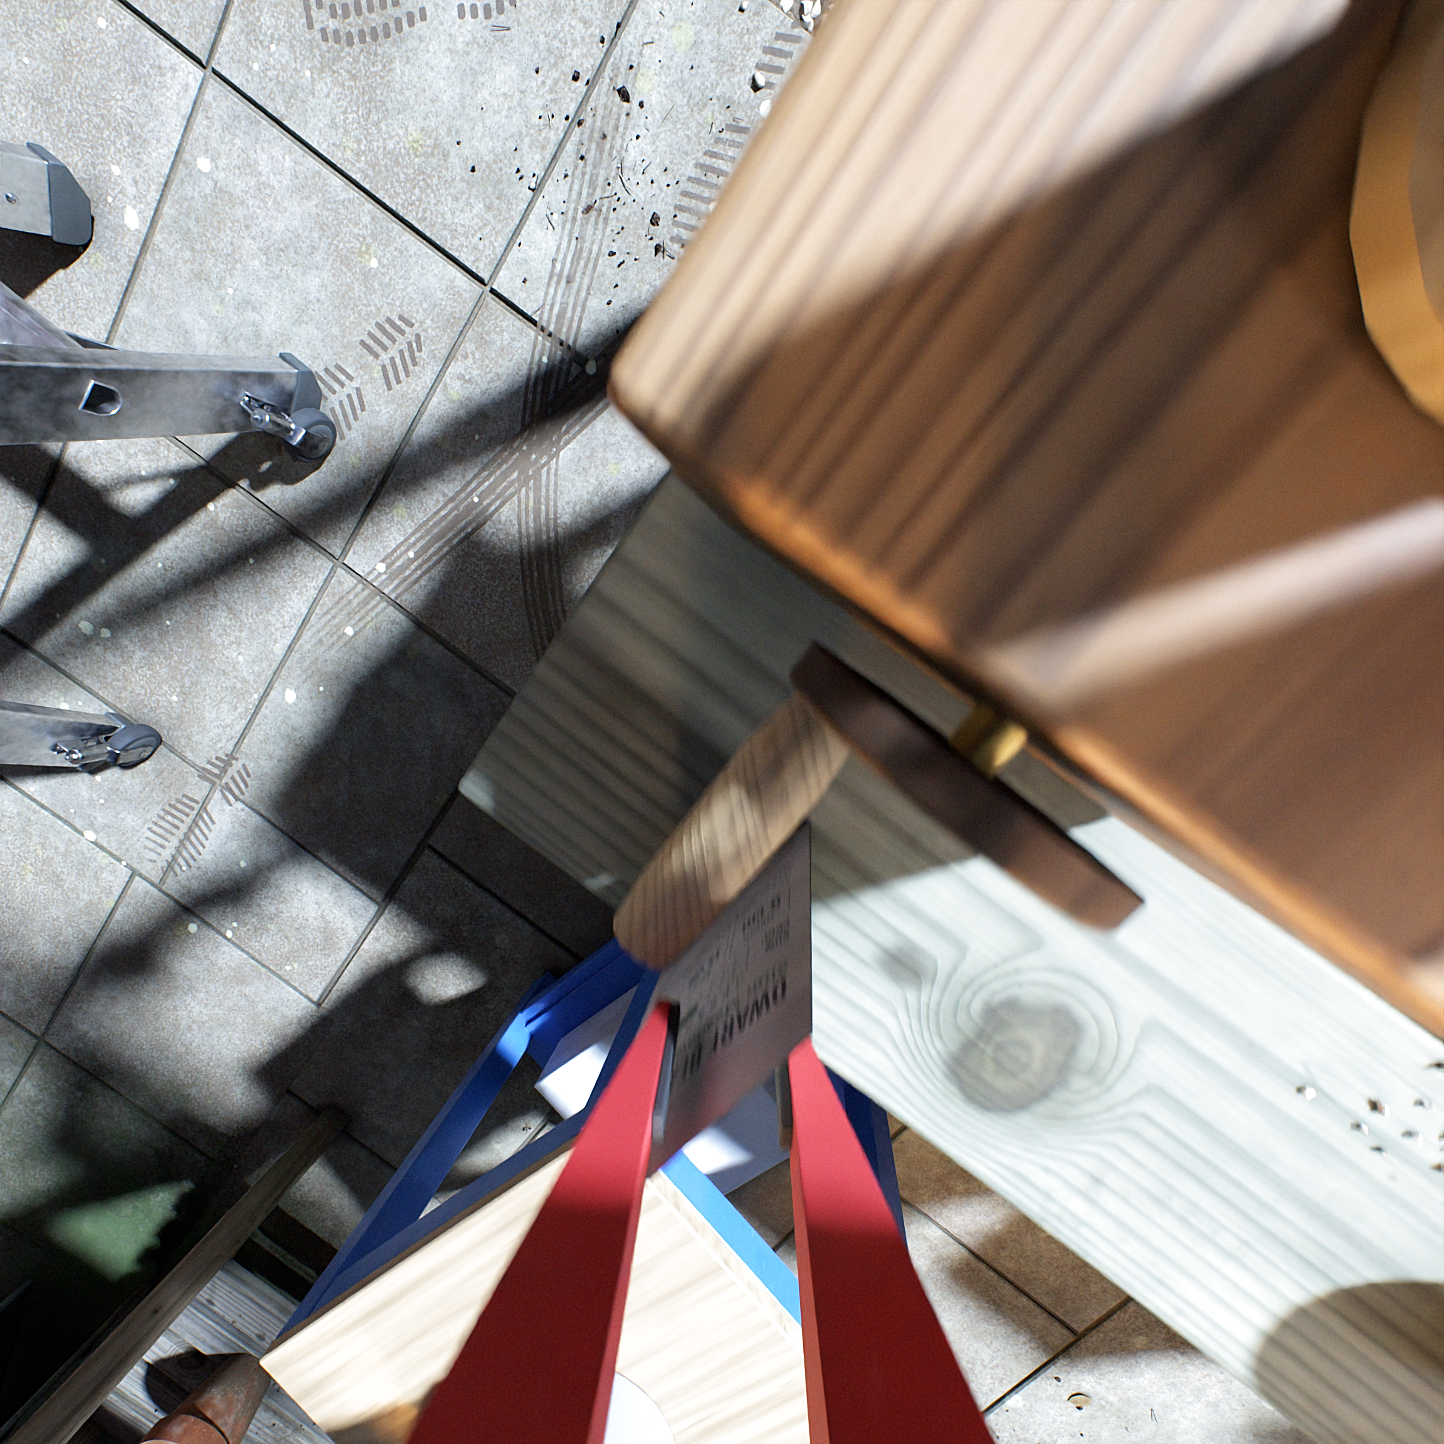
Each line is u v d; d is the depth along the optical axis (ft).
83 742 3.437
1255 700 0.245
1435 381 0.209
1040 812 0.407
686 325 0.248
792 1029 0.376
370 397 3.174
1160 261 0.223
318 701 3.541
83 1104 4.375
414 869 3.660
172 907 3.950
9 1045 4.349
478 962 3.723
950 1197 3.588
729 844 0.386
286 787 3.677
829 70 0.226
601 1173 0.324
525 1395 0.233
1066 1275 3.581
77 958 4.135
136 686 3.683
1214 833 0.258
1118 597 0.245
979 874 0.688
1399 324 0.208
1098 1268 0.762
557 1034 3.152
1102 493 0.239
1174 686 0.248
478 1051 3.849
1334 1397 0.748
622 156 2.808
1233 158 0.215
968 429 0.241
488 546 3.235
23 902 4.102
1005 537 0.246
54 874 4.024
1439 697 0.237
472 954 3.718
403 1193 2.251
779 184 0.234
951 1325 3.751
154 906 3.967
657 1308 1.598
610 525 3.127
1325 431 0.226
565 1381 0.238
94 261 3.233
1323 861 0.253
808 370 0.245
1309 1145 0.695
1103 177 0.221
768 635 0.670
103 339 3.311
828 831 0.702
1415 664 0.236
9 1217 4.666
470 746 3.462
